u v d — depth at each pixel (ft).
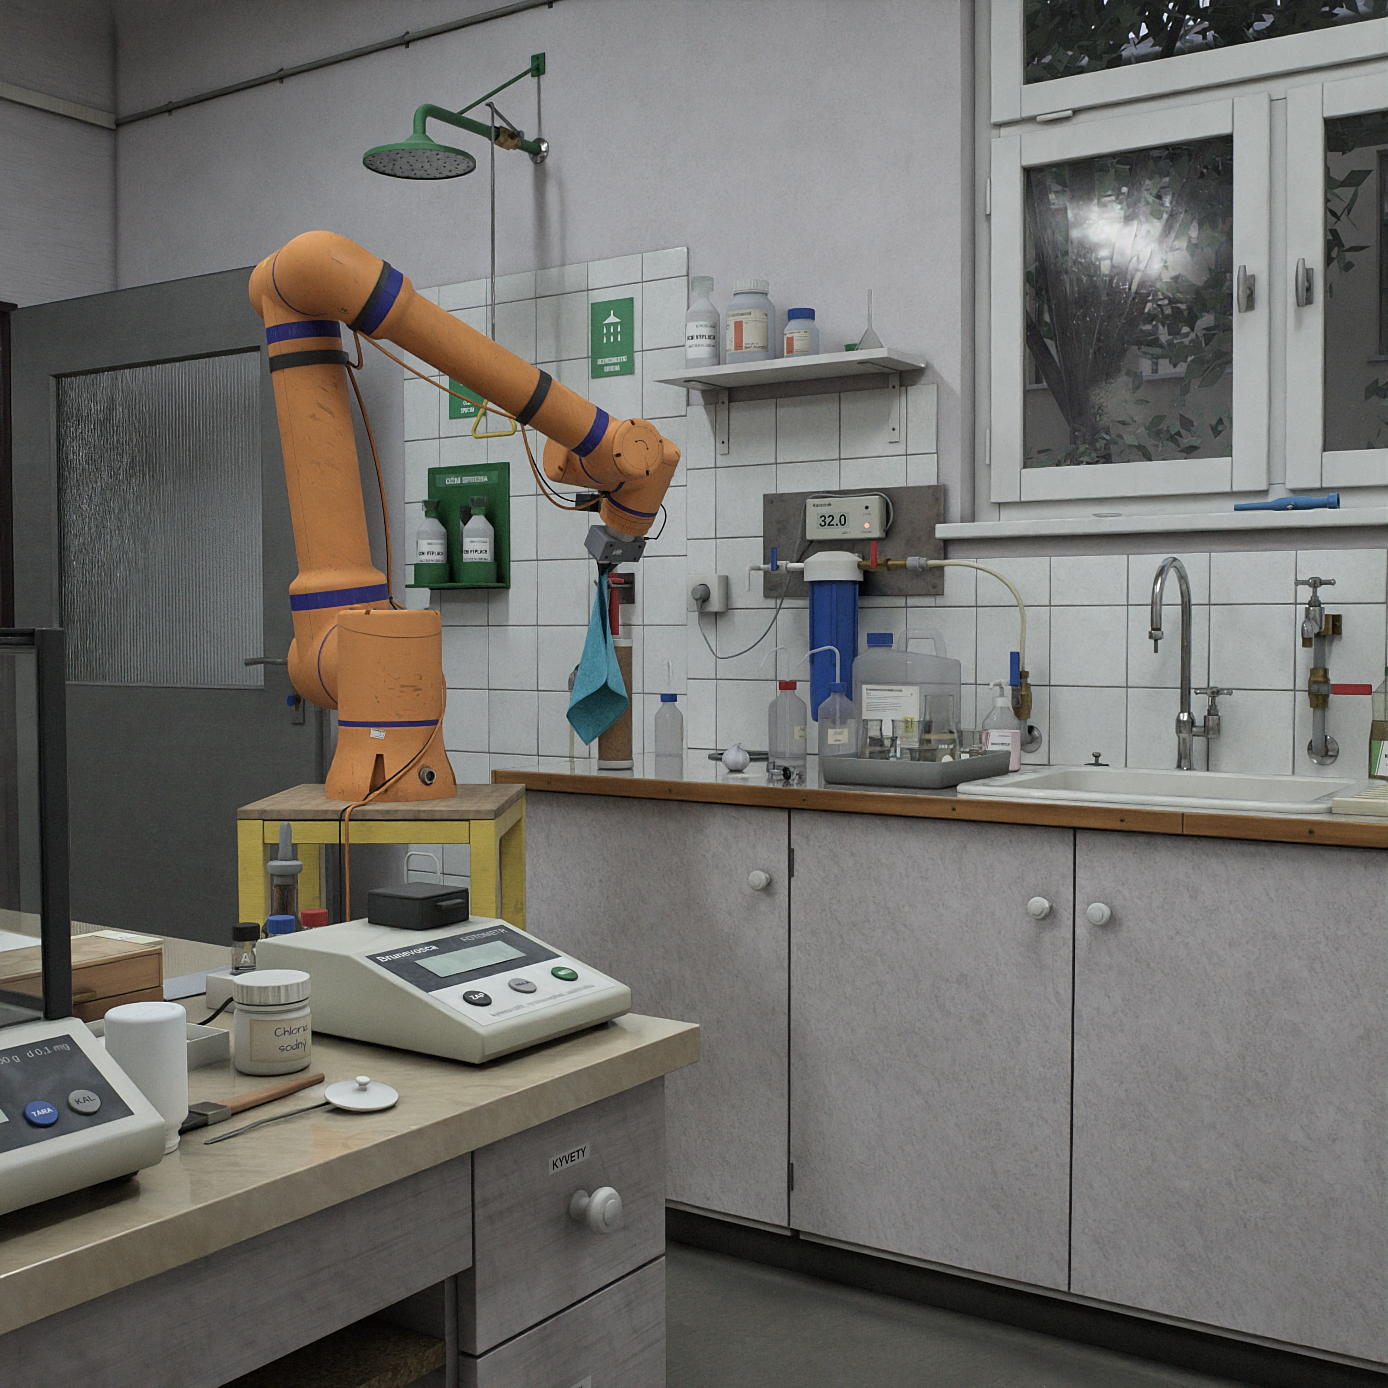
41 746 3.073
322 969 4.084
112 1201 2.926
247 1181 3.039
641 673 11.982
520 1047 3.919
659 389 11.802
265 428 12.544
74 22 14.812
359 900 13.745
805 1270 9.239
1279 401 9.594
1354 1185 7.333
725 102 11.431
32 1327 2.700
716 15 11.447
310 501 8.427
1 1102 2.833
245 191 14.242
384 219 13.312
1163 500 10.008
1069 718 10.149
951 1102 8.455
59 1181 2.797
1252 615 9.496
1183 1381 7.870
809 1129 8.944
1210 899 7.662
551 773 9.792
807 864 8.893
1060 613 10.159
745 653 11.470
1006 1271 8.312
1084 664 10.083
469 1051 3.815
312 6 13.703
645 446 8.824
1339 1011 7.347
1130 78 9.956
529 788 9.885
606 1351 4.053
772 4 11.188
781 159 11.193
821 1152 8.906
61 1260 2.671
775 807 9.024
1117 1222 7.971
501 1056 3.938
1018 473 10.467
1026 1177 8.234
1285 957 7.476
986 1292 8.611
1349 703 9.207
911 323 10.688
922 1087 8.547
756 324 10.857
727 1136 9.250
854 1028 8.764
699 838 9.286
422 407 13.109
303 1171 3.116
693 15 11.555
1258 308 9.580
